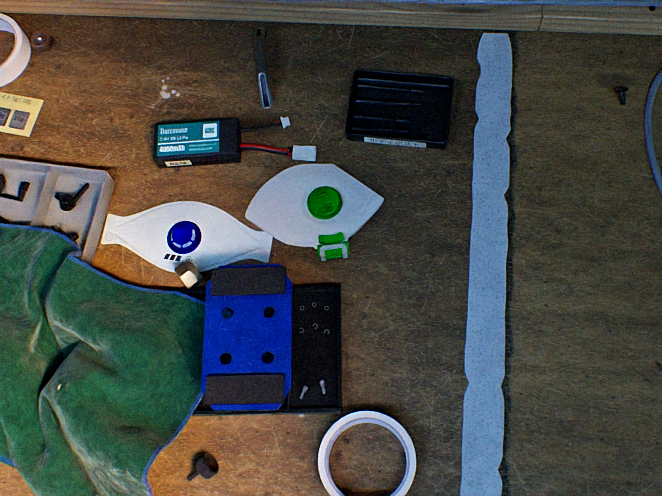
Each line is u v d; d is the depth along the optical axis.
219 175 0.864
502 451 0.738
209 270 0.826
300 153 0.855
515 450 0.738
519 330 0.777
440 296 0.796
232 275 0.735
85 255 0.817
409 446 0.724
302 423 0.763
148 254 0.834
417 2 0.881
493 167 0.839
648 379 0.750
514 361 0.767
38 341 0.797
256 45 0.884
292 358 0.779
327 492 0.739
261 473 0.750
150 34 0.937
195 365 0.778
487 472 0.733
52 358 0.798
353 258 0.817
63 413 0.713
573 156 0.837
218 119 0.860
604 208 0.814
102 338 0.751
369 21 0.906
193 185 0.862
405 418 0.757
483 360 0.769
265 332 0.719
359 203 0.828
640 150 0.833
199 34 0.931
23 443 0.726
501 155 0.844
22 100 0.918
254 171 0.862
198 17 0.933
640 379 0.751
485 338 0.776
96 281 0.790
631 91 0.858
